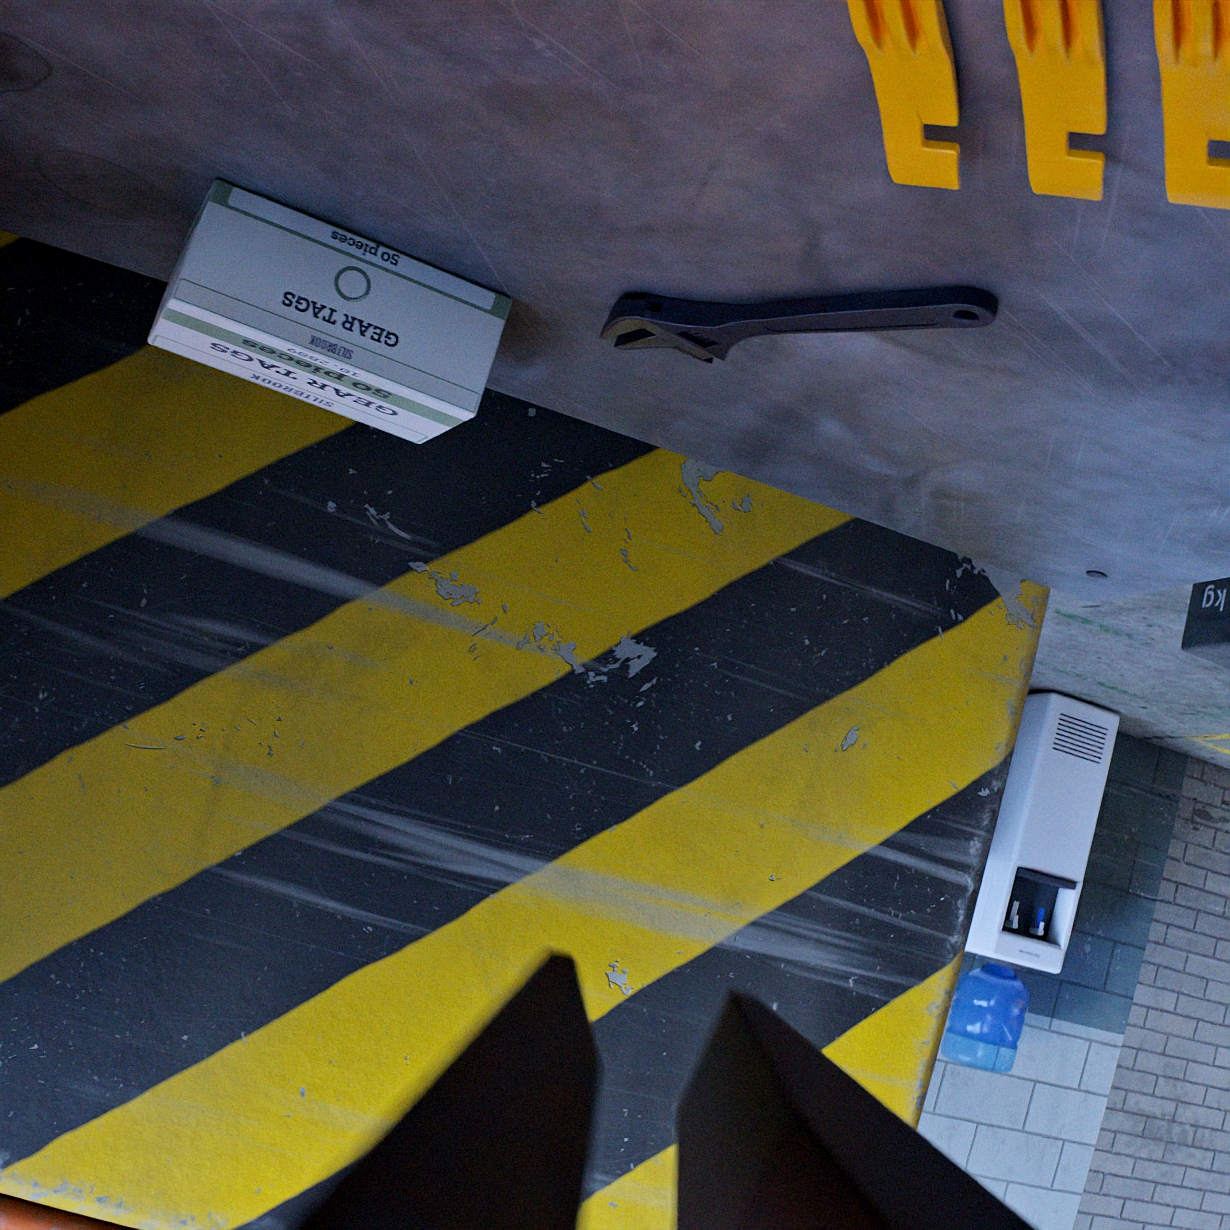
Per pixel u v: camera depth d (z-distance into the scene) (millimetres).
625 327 506
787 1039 74
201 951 699
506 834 744
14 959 675
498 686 749
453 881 735
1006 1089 5176
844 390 536
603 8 328
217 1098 695
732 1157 71
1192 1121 5379
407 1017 723
